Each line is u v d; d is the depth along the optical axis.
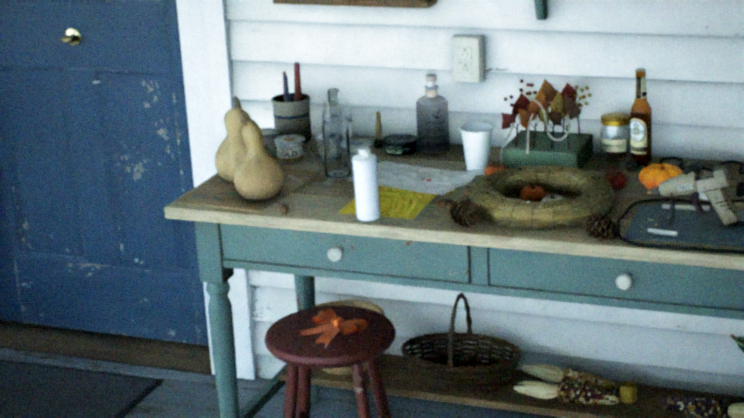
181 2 3.874
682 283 2.995
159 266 4.388
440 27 3.660
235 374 3.519
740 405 3.410
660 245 2.949
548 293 3.116
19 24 4.272
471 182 3.402
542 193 3.225
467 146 3.428
